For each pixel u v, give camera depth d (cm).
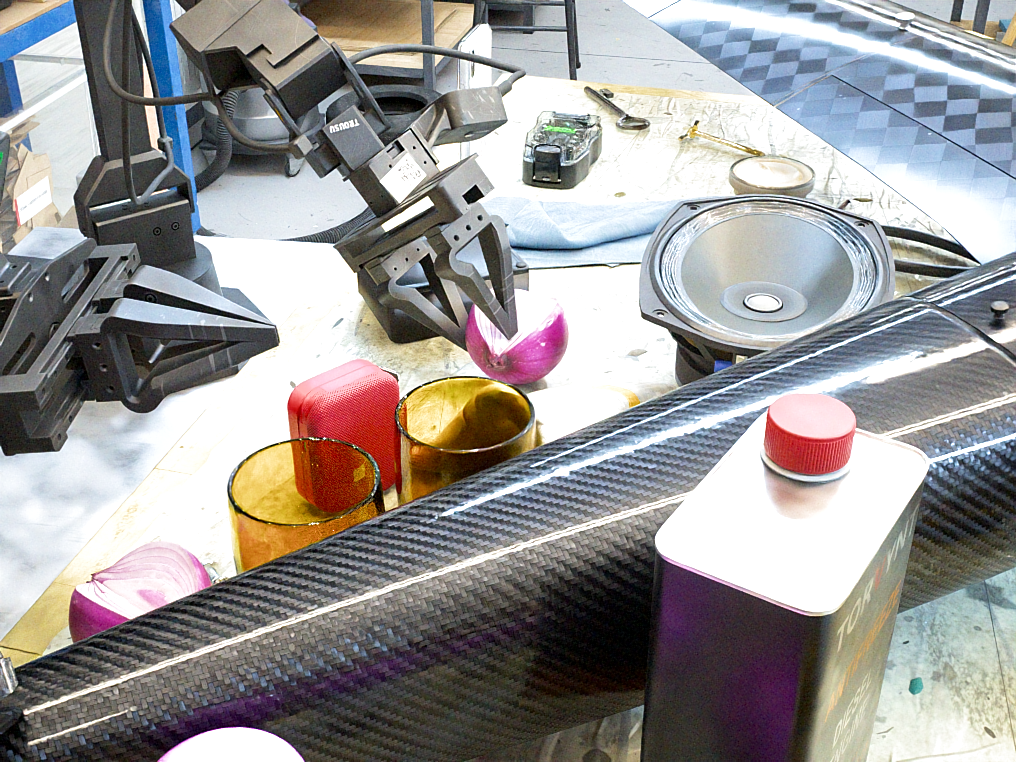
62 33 301.9
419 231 82.2
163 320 60.4
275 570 53.8
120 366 61.2
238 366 118.7
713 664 43.4
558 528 54.0
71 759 48.1
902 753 60.3
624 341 93.6
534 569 52.8
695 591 42.4
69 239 143.9
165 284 63.2
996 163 89.9
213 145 334.8
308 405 71.6
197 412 113.4
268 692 49.9
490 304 83.2
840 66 106.2
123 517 75.6
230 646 50.5
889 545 44.7
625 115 131.4
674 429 58.4
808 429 45.7
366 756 52.6
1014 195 86.5
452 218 79.1
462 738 54.0
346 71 83.4
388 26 408.9
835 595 41.0
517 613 52.3
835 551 42.9
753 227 91.3
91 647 51.3
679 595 42.9
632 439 58.2
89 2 106.3
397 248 85.6
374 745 52.4
